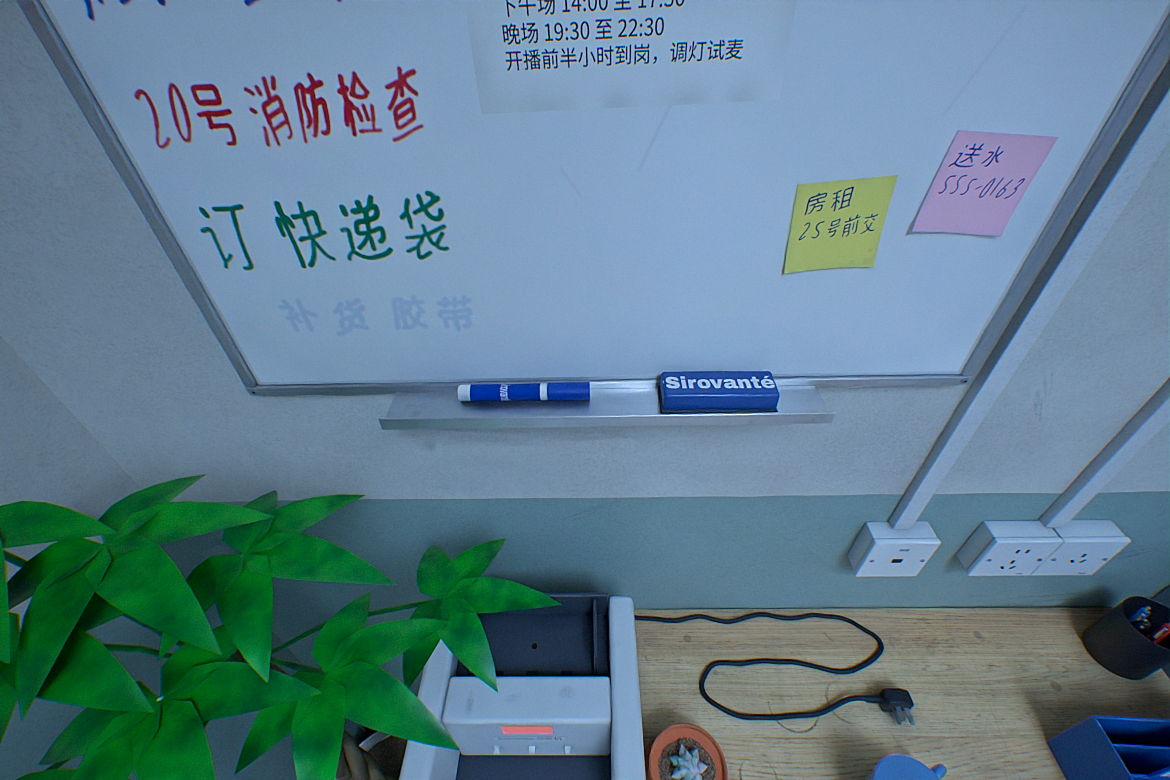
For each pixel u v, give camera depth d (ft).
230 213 1.383
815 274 1.485
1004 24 1.099
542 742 2.136
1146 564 2.542
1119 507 2.247
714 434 1.974
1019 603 2.806
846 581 2.671
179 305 1.619
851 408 1.880
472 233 1.413
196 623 1.137
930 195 1.332
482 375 1.741
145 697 1.227
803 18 1.095
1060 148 1.259
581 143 1.261
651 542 2.453
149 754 1.135
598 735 2.071
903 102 1.197
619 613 2.281
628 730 1.944
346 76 1.172
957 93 1.184
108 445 2.043
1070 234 1.418
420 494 2.229
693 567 2.595
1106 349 1.699
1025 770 2.272
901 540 2.246
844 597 2.779
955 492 2.190
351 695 1.388
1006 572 2.385
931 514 2.292
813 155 1.274
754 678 2.583
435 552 1.957
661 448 2.027
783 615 2.817
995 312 1.566
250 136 1.257
